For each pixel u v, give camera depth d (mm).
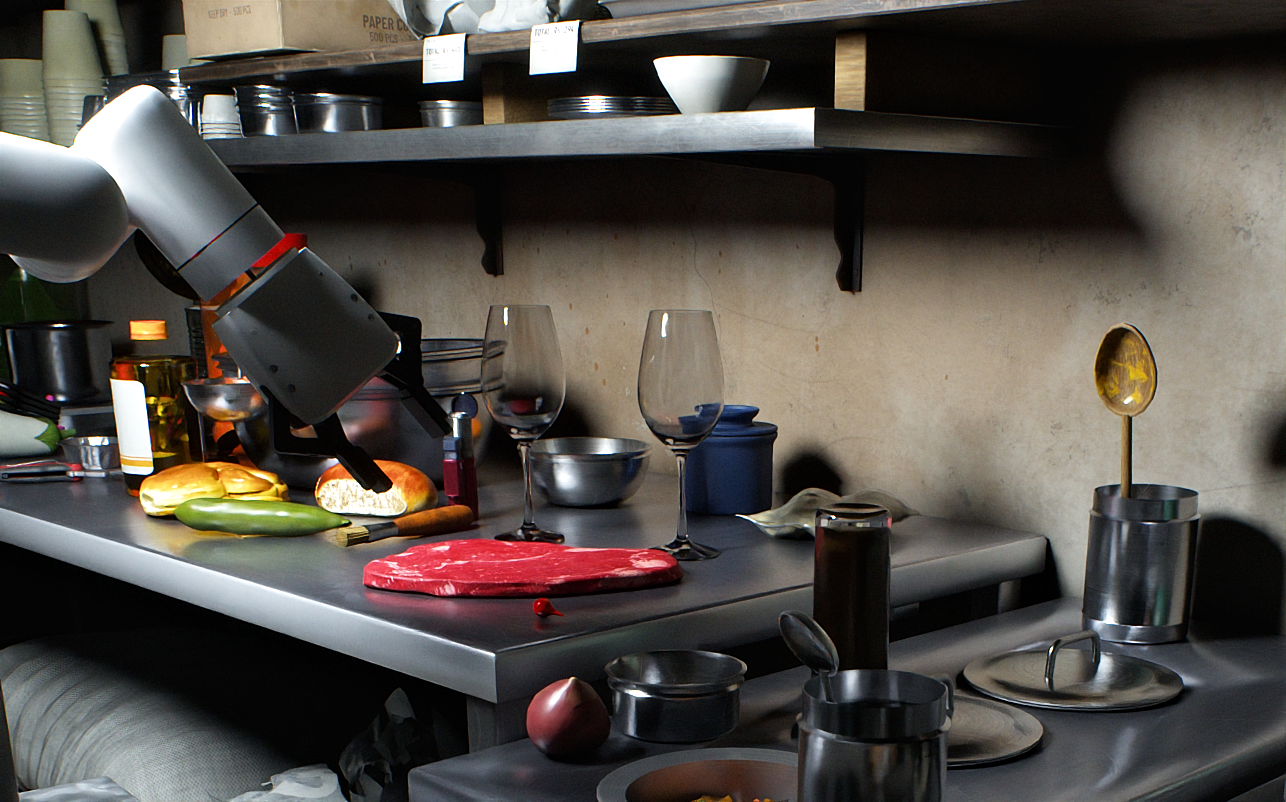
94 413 2637
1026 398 1675
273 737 2158
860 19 1305
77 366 2731
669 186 1953
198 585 1517
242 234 1133
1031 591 1729
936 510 1791
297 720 2215
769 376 1915
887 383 1796
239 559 1533
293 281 1167
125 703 2169
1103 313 1590
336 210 2442
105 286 3012
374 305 2434
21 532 1774
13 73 2301
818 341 1850
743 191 1874
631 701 1198
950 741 1179
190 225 1120
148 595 2899
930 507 1796
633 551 1496
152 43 2690
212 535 1648
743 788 1172
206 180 1118
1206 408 1538
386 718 2337
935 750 936
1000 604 1692
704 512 1785
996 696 1316
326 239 2479
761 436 1760
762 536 1665
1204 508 1565
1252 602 1554
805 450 1904
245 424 1870
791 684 1358
